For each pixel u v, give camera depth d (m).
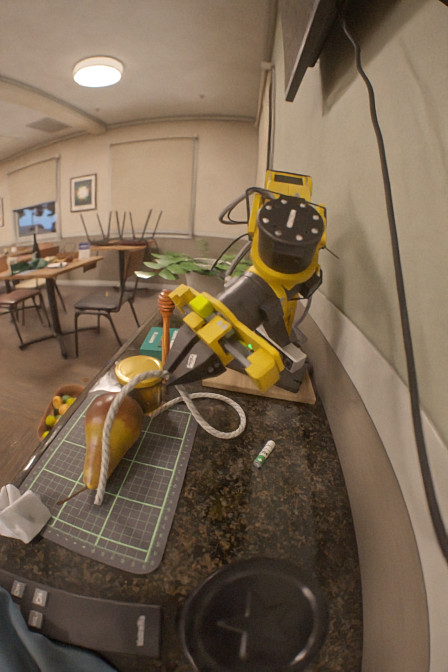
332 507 0.218
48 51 0.631
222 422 0.340
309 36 0.111
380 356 0.218
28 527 0.171
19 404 1.425
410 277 0.171
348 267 0.320
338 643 0.086
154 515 0.216
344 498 0.225
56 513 0.203
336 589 0.136
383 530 0.145
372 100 0.104
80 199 3.205
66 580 0.147
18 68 0.704
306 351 0.510
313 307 0.470
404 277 0.181
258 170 1.935
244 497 0.239
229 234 3.143
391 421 0.180
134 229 3.319
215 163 2.646
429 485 0.077
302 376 0.408
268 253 0.191
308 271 0.200
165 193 2.968
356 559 0.158
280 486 0.249
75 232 3.530
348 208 0.302
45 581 0.140
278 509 0.224
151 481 0.251
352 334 0.291
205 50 0.885
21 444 1.153
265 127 1.227
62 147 2.738
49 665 0.059
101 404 0.257
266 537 0.197
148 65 1.111
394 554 0.116
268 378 0.202
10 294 2.027
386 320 0.218
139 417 0.270
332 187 0.358
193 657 0.064
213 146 2.513
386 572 0.113
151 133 2.522
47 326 2.502
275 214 0.170
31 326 2.501
